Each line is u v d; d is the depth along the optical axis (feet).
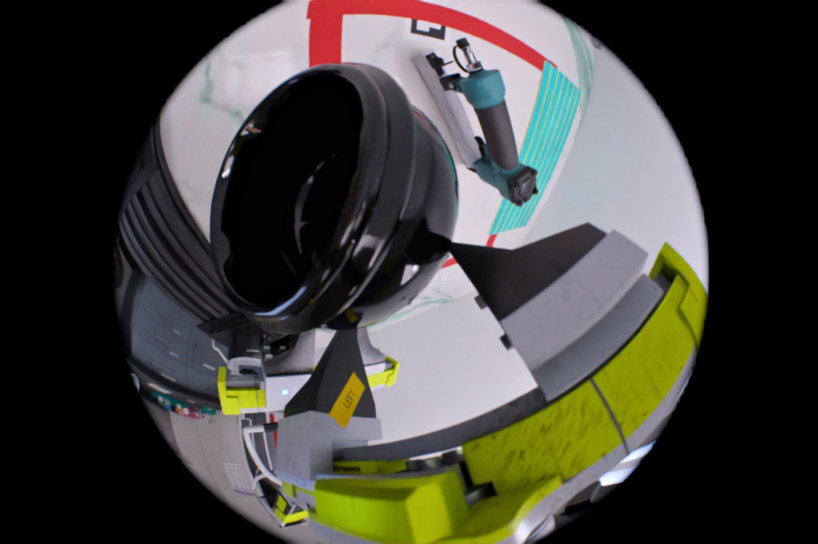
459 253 0.240
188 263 0.545
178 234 0.436
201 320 0.795
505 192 0.760
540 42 0.414
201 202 0.514
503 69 0.595
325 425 0.179
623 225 1.026
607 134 0.831
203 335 2.483
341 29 0.298
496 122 0.504
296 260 0.402
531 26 0.314
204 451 1.331
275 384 0.319
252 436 0.615
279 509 0.264
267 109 0.169
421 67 0.511
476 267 0.190
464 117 0.701
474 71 0.379
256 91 0.356
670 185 0.421
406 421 1.634
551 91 0.730
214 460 1.327
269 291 0.218
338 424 0.194
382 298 0.210
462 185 1.164
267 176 0.307
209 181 0.484
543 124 0.952
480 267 0.185
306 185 0.400
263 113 0.172
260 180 0.292
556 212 1.699
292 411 0.211
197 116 0.258
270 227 0.359
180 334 1.796
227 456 1.639
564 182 1.481
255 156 0.225
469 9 0.279
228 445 1.866
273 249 0.362
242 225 0.247
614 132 0.755
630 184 0.833
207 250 0.637
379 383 0.623
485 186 1.252
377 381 0.614
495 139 0.569
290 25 0.188
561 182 1.513
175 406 1.265
